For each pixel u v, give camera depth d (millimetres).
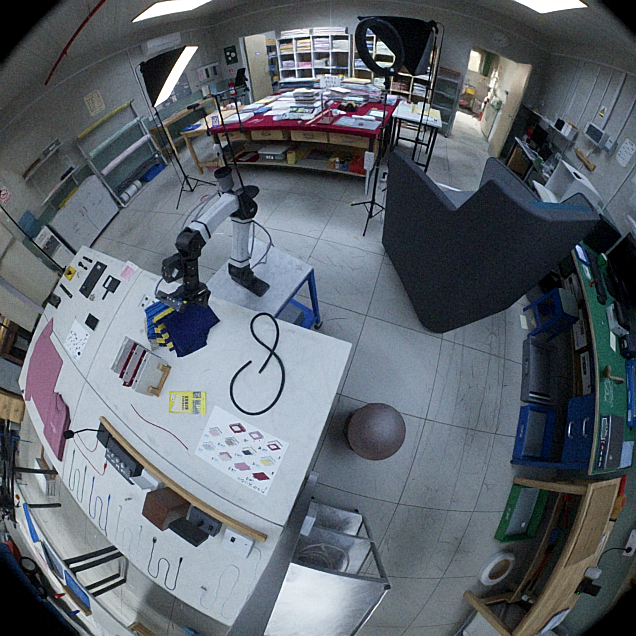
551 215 580
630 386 545
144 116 2280
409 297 1714
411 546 948
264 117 1964
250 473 622
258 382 765
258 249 1101
